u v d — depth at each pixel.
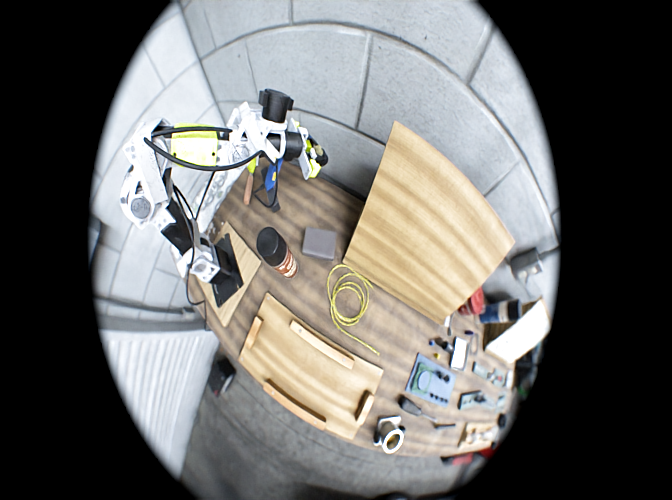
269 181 0.335
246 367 0.296
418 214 0.260
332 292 0.389
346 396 0.284
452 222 0.224
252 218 0.459
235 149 0.181
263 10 0.144
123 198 0.059
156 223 0.125
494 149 0.125
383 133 0.289
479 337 0.308
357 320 0.359
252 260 0.396
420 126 0.221
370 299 0.383
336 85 0.256
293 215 0.465
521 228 0.133
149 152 0.071
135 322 0.244
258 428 0.761
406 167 0.233
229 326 0.340
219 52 0.243
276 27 0.179
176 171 0.400
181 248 0.190
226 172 0.535
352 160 0.408
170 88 0.218
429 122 0.202
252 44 0.219
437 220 0.242
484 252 0.198
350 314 0.369
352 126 0.321
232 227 0.438
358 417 0.247
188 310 0.638
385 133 0.286
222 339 0.324
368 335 0.350
